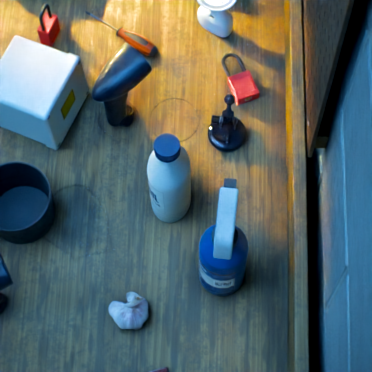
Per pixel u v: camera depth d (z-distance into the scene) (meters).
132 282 1.424
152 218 1.462
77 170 1.495
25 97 1.413
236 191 1.205
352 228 1.064
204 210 1.465
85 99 1.542
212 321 1.398
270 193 1.474
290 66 1.453
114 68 1.392
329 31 1.097
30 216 1.462
